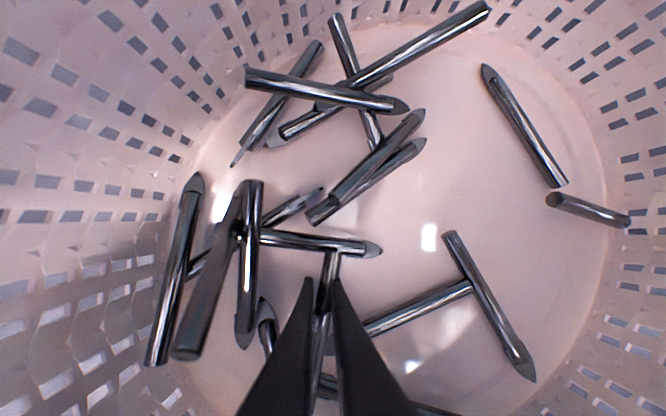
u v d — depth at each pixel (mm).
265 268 149
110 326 112
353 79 140
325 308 129
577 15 153
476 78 177
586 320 153
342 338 91
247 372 140
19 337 85
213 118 151
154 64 165
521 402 144
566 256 163
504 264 159
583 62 189
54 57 81
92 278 107
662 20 136
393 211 159
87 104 94
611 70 157
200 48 121
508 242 162
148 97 113
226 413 134
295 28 151
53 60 81
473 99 175
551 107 177
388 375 76
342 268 152
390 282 153
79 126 156
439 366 148
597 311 152
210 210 152
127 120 109
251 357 141
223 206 152
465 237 160
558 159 173
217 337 142
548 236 164
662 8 202
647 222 149
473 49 178
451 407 144
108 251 114
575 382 139
